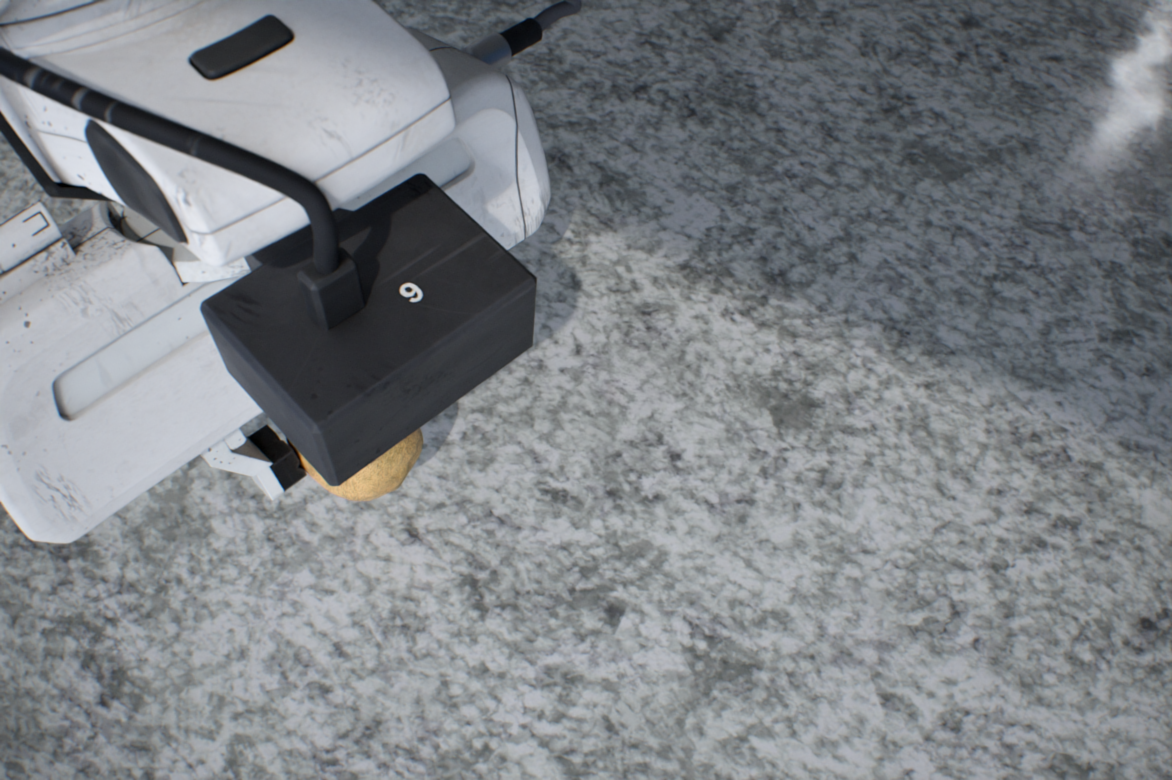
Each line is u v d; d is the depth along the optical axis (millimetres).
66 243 253
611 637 387
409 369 229
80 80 197
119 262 255
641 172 497
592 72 527
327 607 389
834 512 414
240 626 385
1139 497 421
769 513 413
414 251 244
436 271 242
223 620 386
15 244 241
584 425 430
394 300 237
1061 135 517
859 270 472
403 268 241
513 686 377
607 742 369
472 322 237
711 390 439
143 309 264
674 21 547
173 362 279
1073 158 509
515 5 550
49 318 246
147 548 398
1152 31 560
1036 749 371
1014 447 430
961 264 475
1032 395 443
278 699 372
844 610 395
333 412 220
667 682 380
